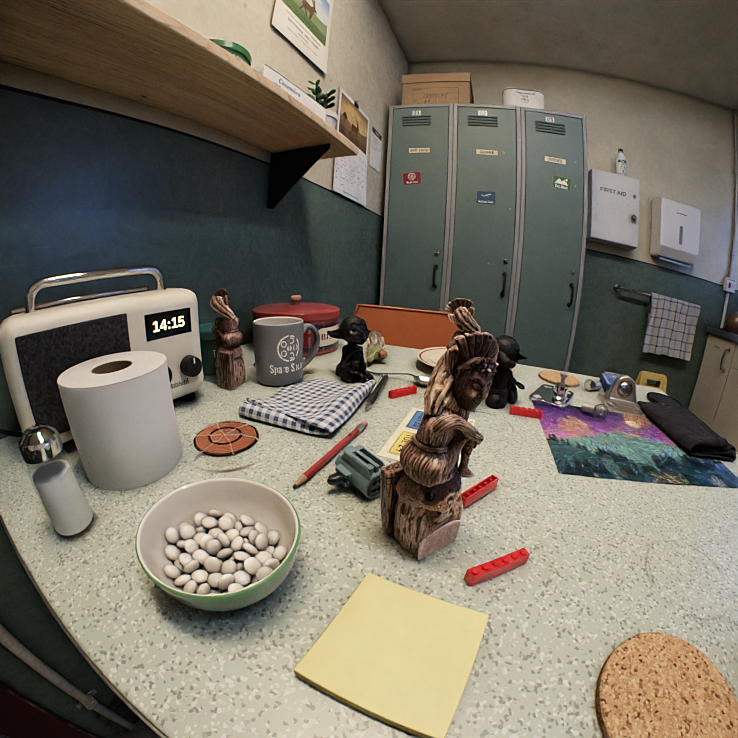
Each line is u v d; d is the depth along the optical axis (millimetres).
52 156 225
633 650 98
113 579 136
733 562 129
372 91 1076
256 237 692
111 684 78
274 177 679
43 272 268
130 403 211
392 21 1027
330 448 325
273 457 300
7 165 175
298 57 604
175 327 350
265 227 714
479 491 247
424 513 182
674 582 135
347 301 1263
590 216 1336
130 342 299
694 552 153
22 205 212
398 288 1521
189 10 286
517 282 1324
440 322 973
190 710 80
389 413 412
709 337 1274
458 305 412
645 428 374
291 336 459
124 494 213
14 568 224
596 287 1526
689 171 1059
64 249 290
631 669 88
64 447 252
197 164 470
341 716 91
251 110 421
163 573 137
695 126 933
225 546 168
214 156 501
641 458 298
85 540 156
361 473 247
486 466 302
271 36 487
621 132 1162
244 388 464
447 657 116
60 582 117
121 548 161
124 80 240
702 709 54
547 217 1186
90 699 262
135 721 337
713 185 1013
